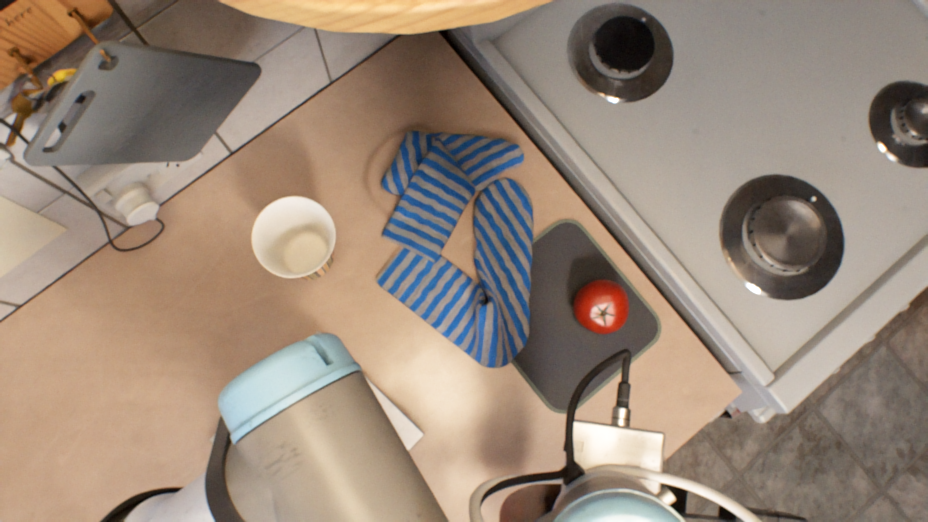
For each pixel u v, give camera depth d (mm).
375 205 903
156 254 880
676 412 873
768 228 889
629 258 905
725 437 1746
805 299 887
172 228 887
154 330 864
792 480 1734
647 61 908
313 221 839
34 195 697
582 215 913
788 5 960
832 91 940
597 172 892
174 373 856
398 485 300
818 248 883
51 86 526
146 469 834
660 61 933
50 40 527
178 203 893
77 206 766
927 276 887
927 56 956
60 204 741
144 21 601
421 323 879
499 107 934
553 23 940
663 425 869
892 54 954
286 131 916
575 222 907
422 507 303
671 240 893
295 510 293
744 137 922
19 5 482
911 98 939
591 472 398
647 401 874
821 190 914
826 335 869
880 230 908
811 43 951
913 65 952
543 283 891
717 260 891
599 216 945
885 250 903
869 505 1731
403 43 945
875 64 950
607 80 924
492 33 920
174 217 890
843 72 945
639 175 907
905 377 1792
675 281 876
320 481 290
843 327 870
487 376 871
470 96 935
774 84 938
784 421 1759
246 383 298
